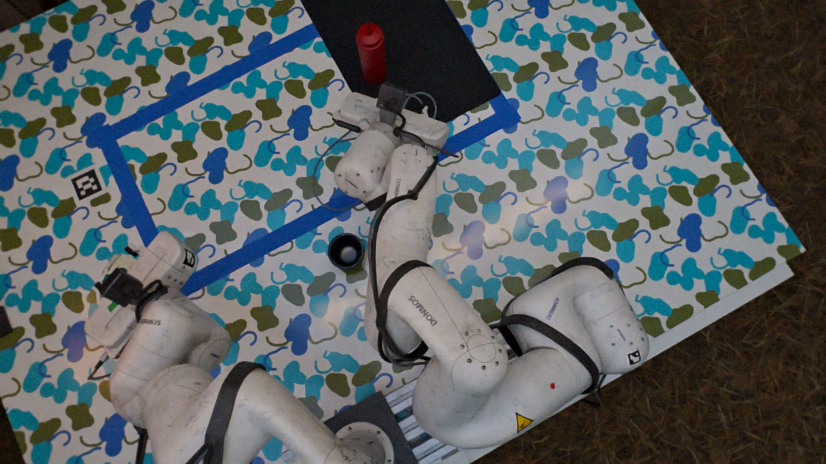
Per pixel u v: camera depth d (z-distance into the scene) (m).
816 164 2.129
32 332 1.237
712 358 1.989
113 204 1.294
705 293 1.240
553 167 1.301
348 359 1.219
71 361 1.224
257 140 1.321
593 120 1.323
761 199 1.281
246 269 1.261
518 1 1.387
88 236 1.279
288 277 1.256
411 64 1.353
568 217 1.277
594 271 0.891
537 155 1.307
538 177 1.297
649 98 1.333
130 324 0.923
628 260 1.256
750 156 2.137
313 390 1.207
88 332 0.934
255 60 1.362
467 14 1.381
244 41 1.372
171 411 0.621
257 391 0.591
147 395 0.671
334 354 1.222
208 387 0.611
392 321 0.741
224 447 0.578
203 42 1.373
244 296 1.249
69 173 1.310
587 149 1.309
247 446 0.589
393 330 0.751
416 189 0.873
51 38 1.379
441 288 0.739
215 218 1.285
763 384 1.971
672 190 1.288
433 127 1.085
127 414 0.719
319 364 1.218
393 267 0.754
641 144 1.310
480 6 1.385
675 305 1.236
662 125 1.319
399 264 0.756
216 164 1.310
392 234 0.864
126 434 1.193
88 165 1.313
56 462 1.183
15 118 1.338
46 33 1.382
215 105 1.340
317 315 1.239
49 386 1.214
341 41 1.367
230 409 0.577
